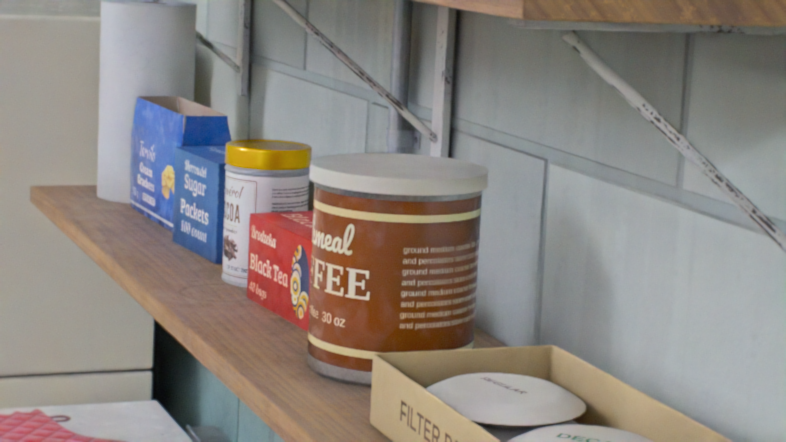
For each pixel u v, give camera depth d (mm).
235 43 2231
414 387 1161
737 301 1171
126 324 2334
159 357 2628
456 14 1596
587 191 1363
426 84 1659
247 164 1642
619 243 1318
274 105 2086
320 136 1939
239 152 1645
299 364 1392
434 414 1131
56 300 2294
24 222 2262
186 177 1819
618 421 1194
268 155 1637
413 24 1686
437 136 1602
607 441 1084
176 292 1624
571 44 977
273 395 1300
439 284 1328
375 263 1318
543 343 1439
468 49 1567
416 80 1682
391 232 1312
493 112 1521
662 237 1259
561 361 1270
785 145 1117
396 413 1192
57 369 2311
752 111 1151
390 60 1742
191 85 2102
